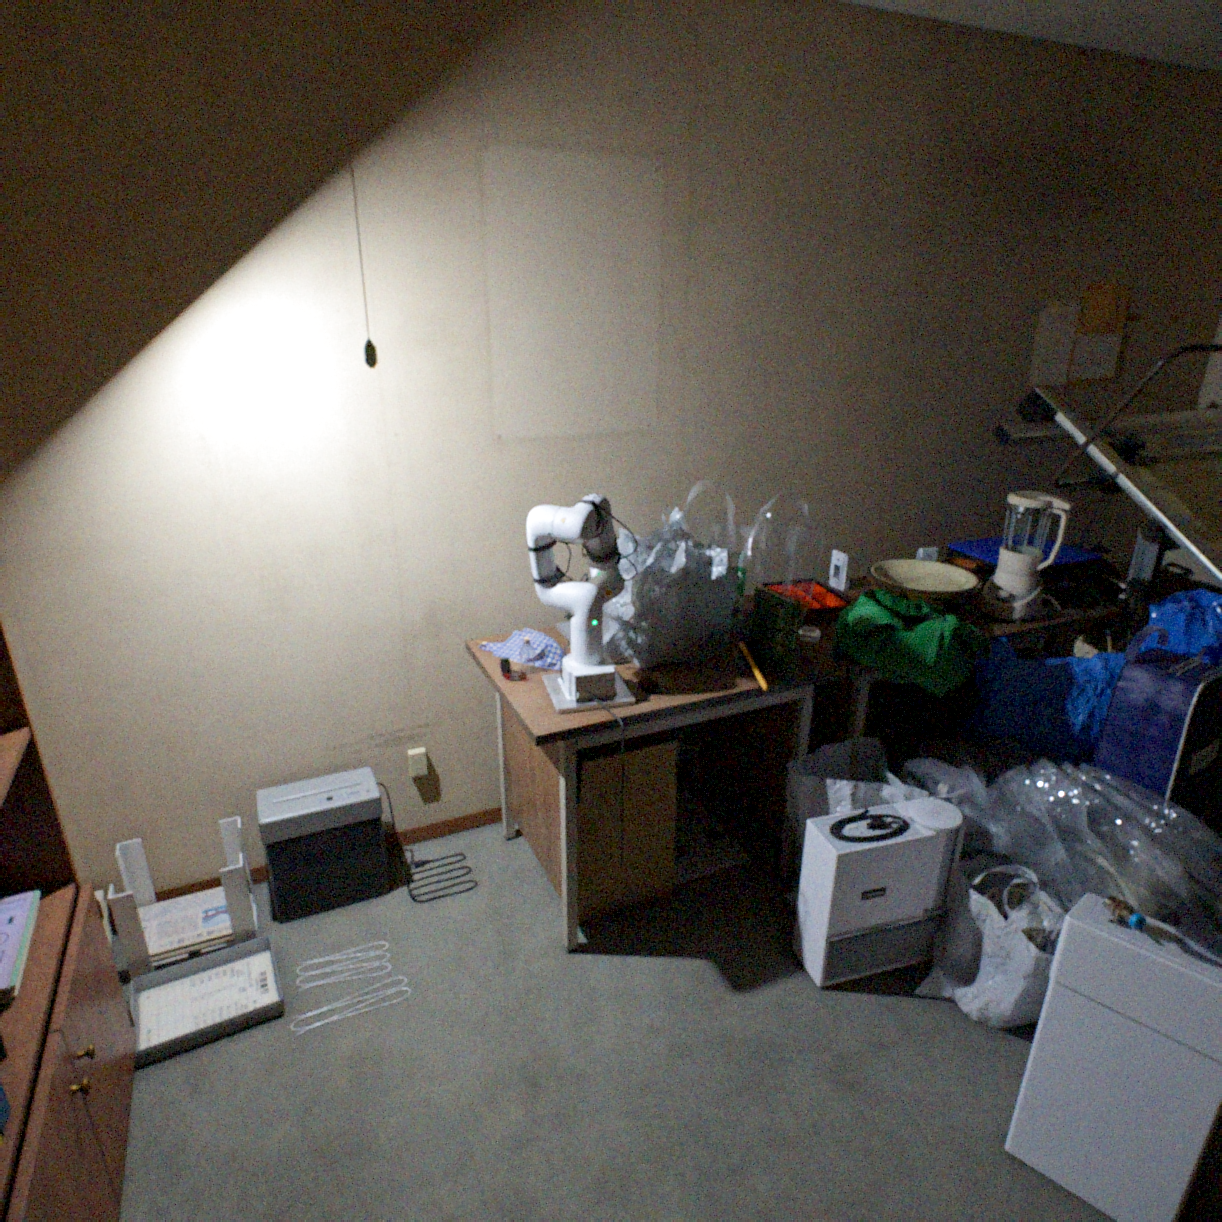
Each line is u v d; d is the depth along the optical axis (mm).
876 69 2411
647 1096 1815
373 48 1874
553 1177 1646
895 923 2086
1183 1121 1431
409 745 2527
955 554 3039
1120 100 2830
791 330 2593
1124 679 2172
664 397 2486
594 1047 1933
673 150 2242
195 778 2280
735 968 2164
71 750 2119
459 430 2258
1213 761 2212
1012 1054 1920
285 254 1940
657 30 2118
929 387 2910
